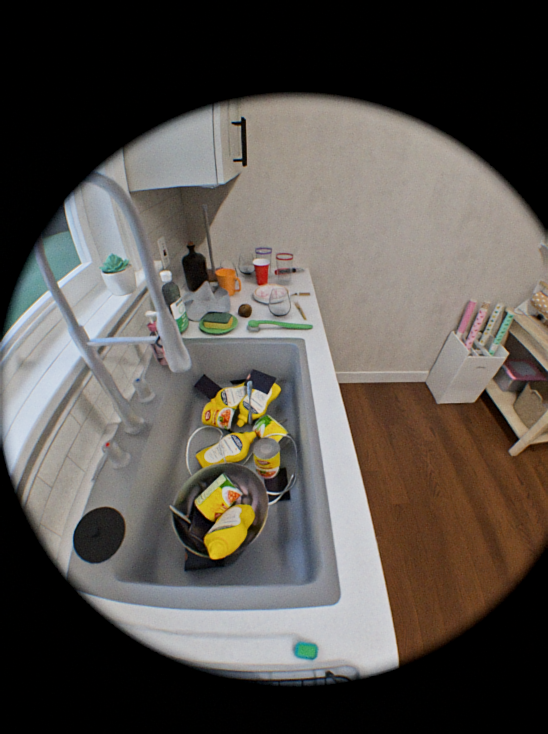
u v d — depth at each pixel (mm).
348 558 456
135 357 790
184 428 858
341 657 344
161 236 946
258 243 1322
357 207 1216
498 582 1103
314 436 640
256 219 1236
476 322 1509
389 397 2007
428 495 1461
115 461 541
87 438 558
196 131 579
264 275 1193
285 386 1039
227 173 732
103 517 471
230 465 690
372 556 459
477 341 1785
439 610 1044
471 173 1075
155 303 399
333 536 483
